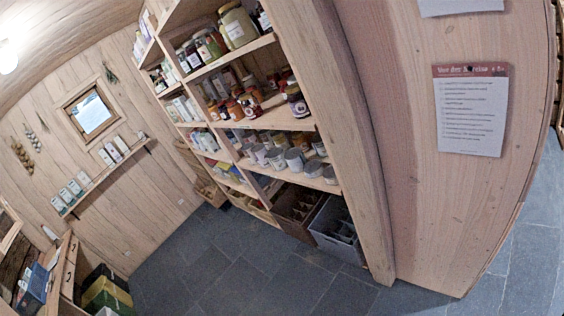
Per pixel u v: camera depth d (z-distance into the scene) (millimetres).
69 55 1355
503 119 282
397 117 466
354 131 493
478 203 427
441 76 332
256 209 1727
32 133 1242
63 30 953
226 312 1266
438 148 426
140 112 2005
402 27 332
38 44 815
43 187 1334
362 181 589
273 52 1061
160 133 2175
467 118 339
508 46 215
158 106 2132
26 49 726
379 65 416
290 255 1493
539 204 754
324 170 841
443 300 780
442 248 624
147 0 1458
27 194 1202
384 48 384
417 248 726
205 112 1130
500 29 211
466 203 456
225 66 1307
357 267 1198
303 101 654
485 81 275
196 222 2302
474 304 660
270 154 1030
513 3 167
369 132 526
